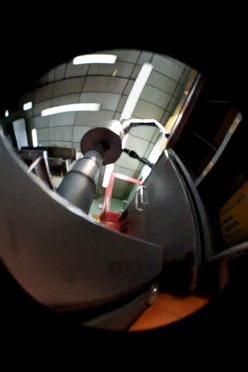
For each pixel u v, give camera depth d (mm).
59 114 1584
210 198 332
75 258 61
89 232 89
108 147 619
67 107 1426
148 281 138
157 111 1662
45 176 862
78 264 59
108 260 91
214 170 224
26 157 495
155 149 2428
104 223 1508
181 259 221
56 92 839
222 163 185
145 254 169
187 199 320
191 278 143
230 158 147
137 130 2236
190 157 560
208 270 191
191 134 416
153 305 94
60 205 72
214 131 299
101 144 563
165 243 362
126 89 1206
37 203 51
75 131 2228
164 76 621
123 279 90
